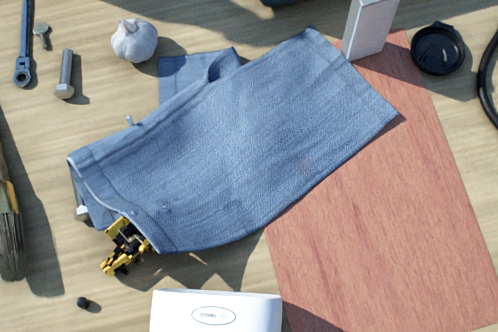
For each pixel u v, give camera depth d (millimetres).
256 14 729
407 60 706
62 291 621
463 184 656
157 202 621
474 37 717
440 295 615
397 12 729
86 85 699
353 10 628
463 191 652
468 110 685
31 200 654
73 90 686
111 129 680
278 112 667
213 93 674
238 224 633
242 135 655
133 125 645
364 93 689
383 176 659
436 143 671
